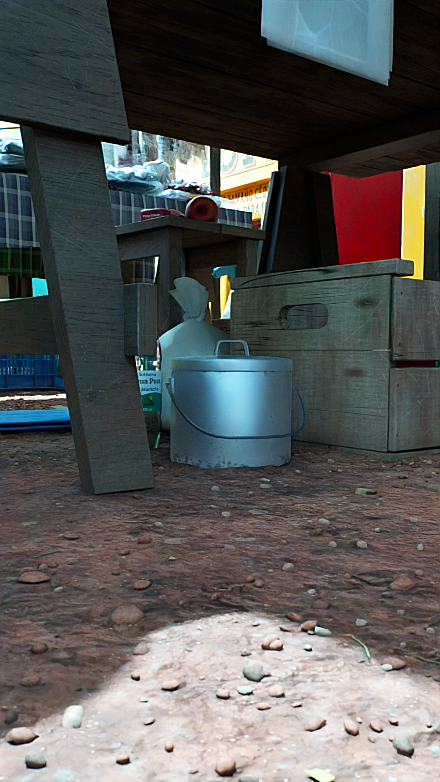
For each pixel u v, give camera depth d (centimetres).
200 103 162.0
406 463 96.7
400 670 33.0
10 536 57.4
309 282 108.2
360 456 100.4
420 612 40.8
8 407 190.1
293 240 199.3
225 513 64.5
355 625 38.5
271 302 114.4
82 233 70.9
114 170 290.4
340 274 103.1
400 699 30.2
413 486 80.0
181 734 27.5
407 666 33.5
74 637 36.4
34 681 31.0
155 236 160.4
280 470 89.5
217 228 162.6
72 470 89.9
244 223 318.1
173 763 25.4
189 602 41.9
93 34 68.7
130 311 73.1
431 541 55.8
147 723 28.1
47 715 28.6
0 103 63.7
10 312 96.3
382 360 97.7
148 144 413.3
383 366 97.6
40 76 65.8
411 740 27.0
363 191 531.6
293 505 69.3
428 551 53.2
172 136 186.8
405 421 98.0
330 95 156.4
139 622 38.9
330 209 207.2
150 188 301.7
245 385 87.9
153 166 313.5
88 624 38.5
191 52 134.7
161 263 157.8
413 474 86.8
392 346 96.4
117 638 36.4
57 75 66.7
